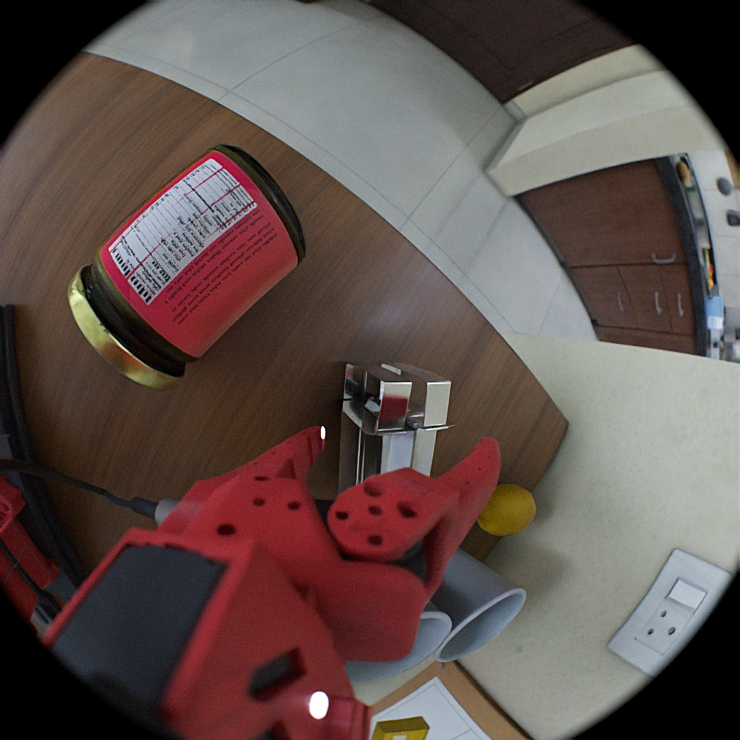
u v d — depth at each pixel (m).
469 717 0.137
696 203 0.497
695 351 0.892
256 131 0.141
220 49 0.585
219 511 0.055
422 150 0.962
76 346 0.121
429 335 0.204
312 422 0.183
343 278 0.177
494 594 0.143
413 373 0.155
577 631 0.151
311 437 0.124
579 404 0.314
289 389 0.175
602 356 0.314
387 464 0.152
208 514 0.057
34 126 0.058
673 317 0.908
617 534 0.188
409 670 0.244
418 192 0.983
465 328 0.215
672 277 0.764
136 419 0.142
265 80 0.699
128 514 0.143
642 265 0.874
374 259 0.182
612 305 1.237
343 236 0.173
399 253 0.188
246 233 0.093
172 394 0.150
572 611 0.172
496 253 1.150
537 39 0.554
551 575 0.220
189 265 0.086
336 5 0.666
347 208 0.171
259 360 0.166
